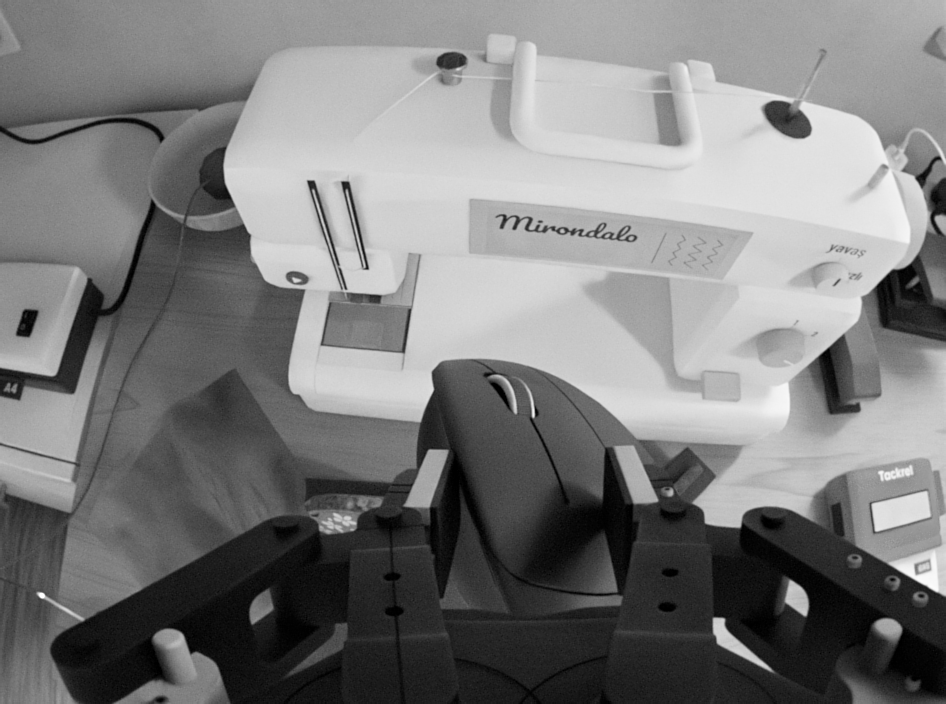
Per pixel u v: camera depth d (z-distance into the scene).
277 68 0.306
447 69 0.284
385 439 0.503
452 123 0.287
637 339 0.458
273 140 0.283
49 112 0.695
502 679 0.070
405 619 0.074
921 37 0.463
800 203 0.274
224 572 0.094
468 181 0.280
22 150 0.675
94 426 0.501
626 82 0.302
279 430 0.505
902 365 0.533
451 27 0.582
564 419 0.179
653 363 0.450
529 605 0.127
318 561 0.108
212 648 0.085
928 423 0.506
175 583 0.089
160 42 0.599
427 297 0.470
